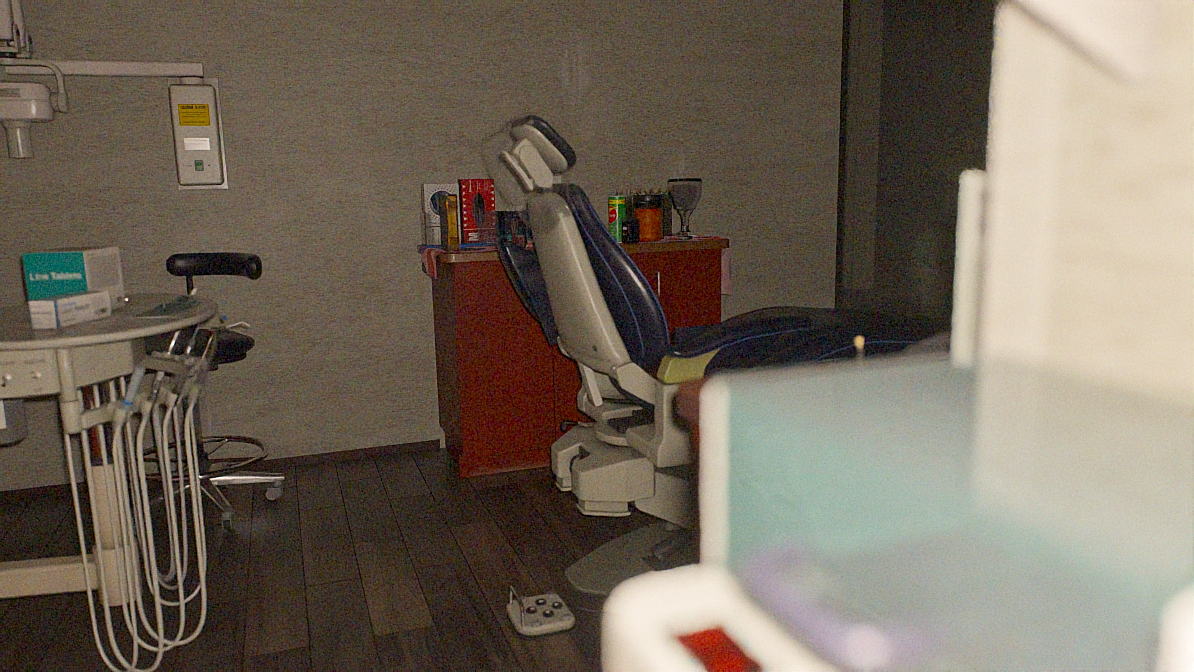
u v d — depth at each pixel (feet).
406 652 6.920
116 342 6.112
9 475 10.448
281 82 10.747
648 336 7.079
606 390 8.729
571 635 7.121
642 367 7.255
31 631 7.379
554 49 11.808
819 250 13.717
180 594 6.391
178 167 10.197
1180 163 1.242
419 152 11.434
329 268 11.292
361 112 11.114
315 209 11.118
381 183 11.337
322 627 7.338
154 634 6.653
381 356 11.698
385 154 11.295
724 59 12.658
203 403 11.046
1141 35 1.233
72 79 10.010
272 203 10.936
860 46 25.804
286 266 11.112
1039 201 1.468
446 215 10.179
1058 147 1.432
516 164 7.183
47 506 10.276
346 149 11.126
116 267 6.653
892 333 7.799
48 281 6.220
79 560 6.642
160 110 10.358
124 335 5.539
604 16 11.964
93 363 5.937
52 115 9.344
